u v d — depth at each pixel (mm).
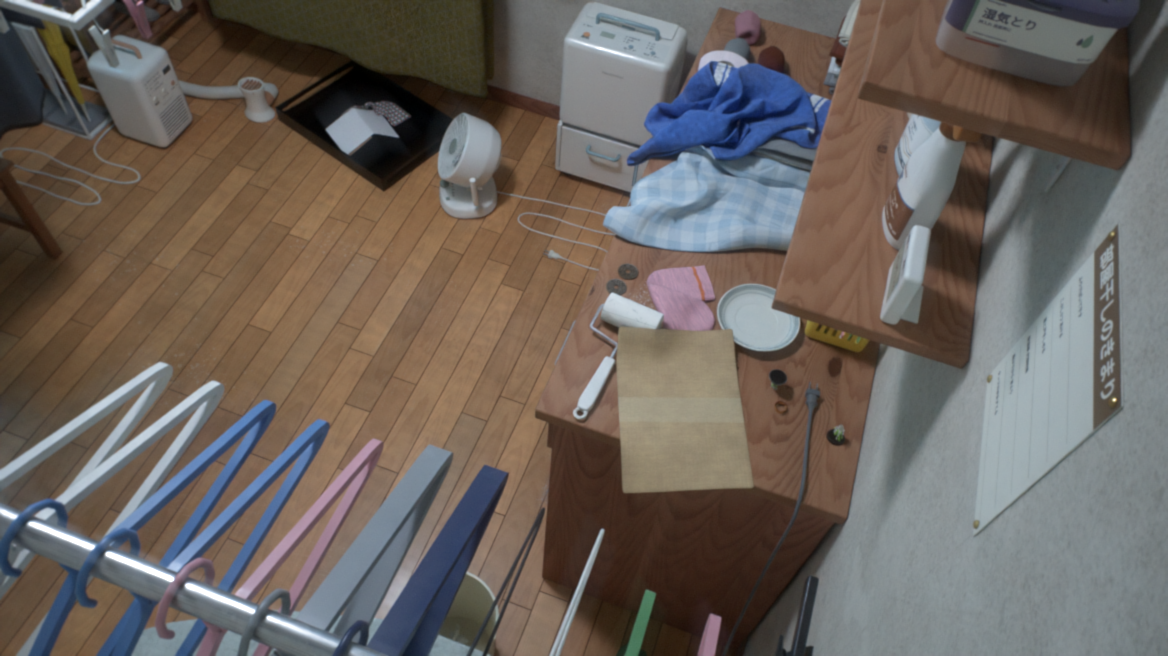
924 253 976
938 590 856
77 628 1934
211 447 700
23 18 1387
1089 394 666
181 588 499
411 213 2720
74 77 2694
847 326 1023
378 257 2607
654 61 2385
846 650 1117
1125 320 652
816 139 1747
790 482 1383
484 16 2580
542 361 2436
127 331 2390
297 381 2339
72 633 1927
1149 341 606
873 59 788
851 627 1129
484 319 2505
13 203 2327
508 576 652
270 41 3147
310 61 3101
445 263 2614
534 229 2720
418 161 2832
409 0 2537
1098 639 547
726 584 1734
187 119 2822
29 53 2837
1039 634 624
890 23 823
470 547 716
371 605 683
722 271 1628
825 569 1399
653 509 1582
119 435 745
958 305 1046
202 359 2357
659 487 1380
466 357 2425
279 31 2786
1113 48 826
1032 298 865
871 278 1061
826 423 1452
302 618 583
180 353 2362
